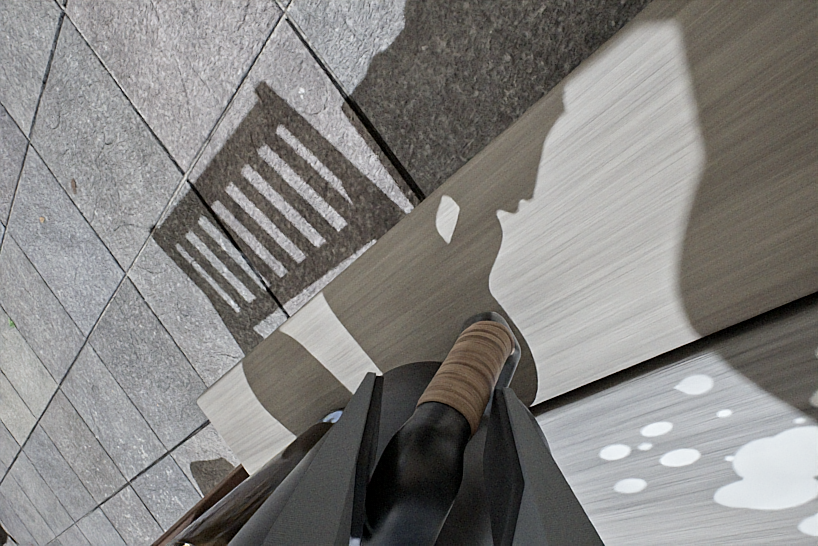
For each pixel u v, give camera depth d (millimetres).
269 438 345
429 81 772
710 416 186
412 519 94
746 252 161
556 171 182
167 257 1302
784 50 139
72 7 1134
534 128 181
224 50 955
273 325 1181
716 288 170
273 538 69
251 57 929
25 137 1449
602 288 190
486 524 131
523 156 187
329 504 77
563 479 89
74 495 2431
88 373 1824
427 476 94
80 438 2107
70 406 2032
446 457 97
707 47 148
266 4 870
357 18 795
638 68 158
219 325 1294
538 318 208
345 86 851
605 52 161
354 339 267
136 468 1917
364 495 93
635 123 164
